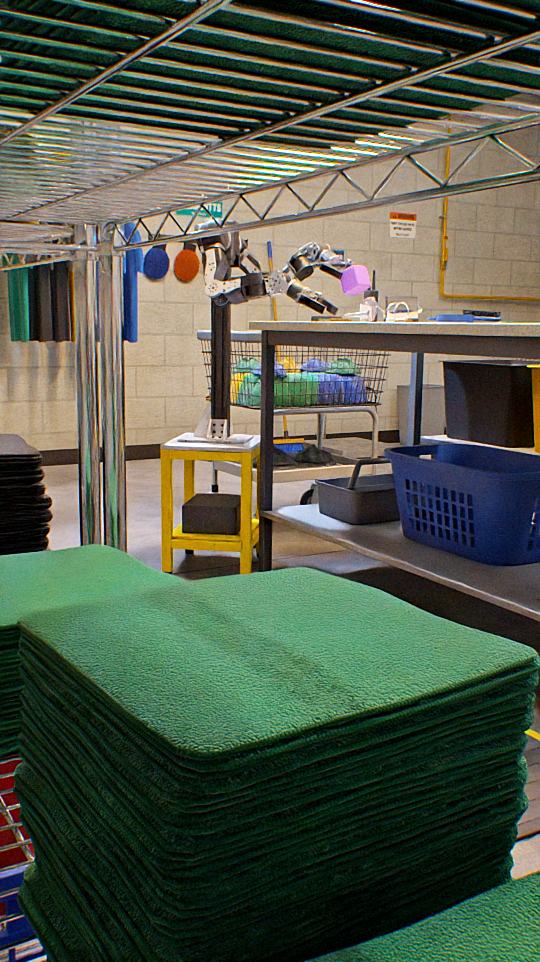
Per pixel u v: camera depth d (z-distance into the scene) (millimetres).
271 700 374
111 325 936
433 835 410
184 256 5787
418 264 6818
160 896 348
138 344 5788
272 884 362
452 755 405
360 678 398
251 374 3699
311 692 383
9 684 677
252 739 340
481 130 465
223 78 383
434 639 451
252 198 6034
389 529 2923
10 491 1053
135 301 5214
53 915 478
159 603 502
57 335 5143
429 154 6710
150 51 320
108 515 972
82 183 664
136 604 499
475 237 7057
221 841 341
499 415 3268
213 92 407
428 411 6692
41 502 1079
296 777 354
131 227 5174
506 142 7064
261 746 341
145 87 397
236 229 696
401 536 2828
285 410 3607
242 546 3132
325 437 6542
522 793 444
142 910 364
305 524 2978
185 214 5808
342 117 450
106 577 793
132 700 375
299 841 368
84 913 421
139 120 465
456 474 2525
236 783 333
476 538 2512
